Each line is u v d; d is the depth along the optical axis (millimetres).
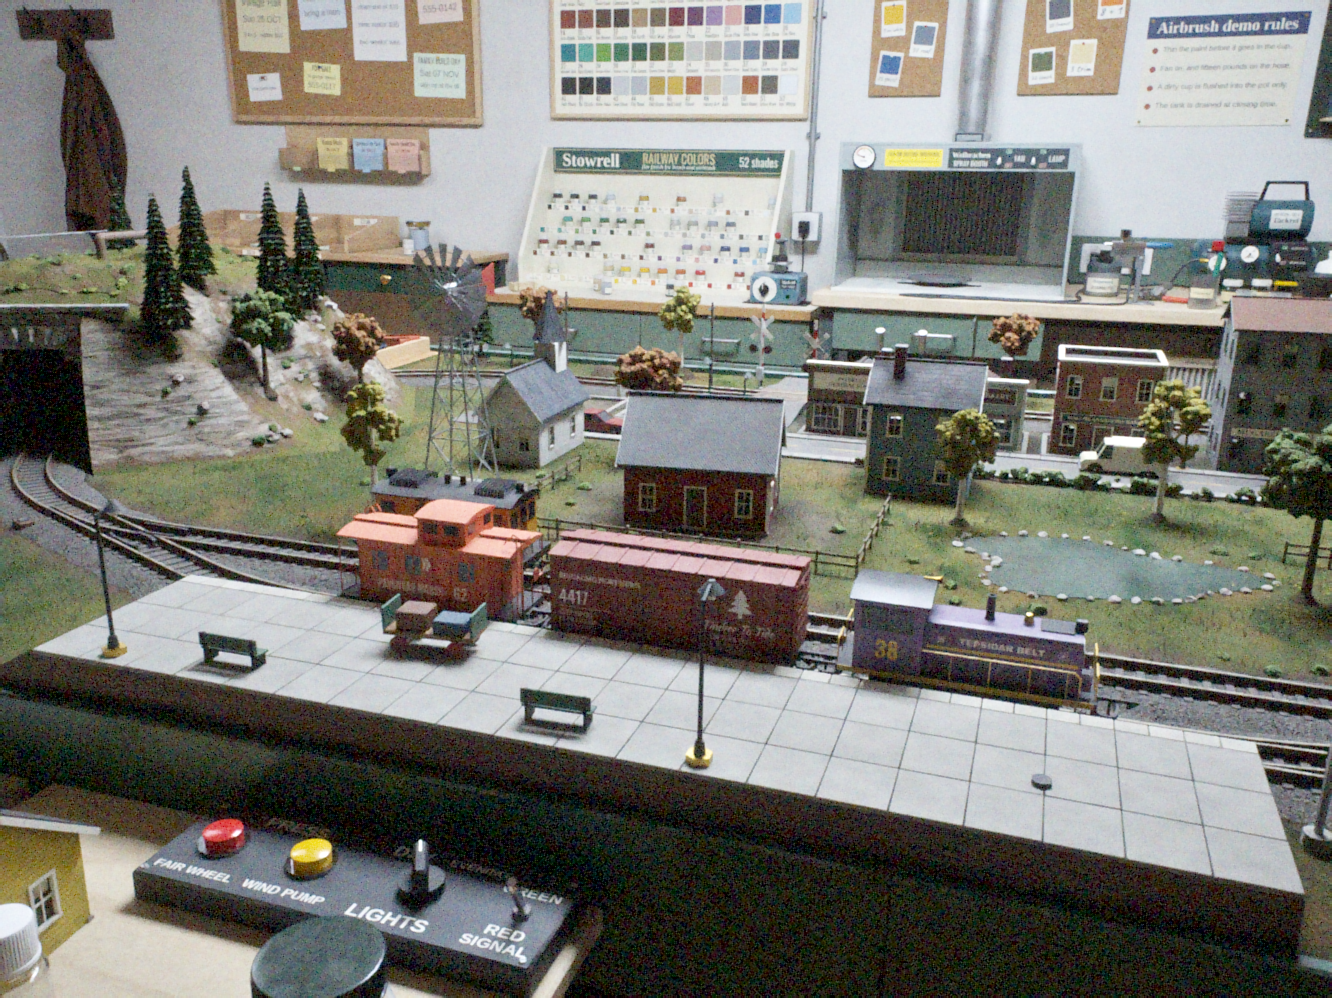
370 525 936
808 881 647
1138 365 1488
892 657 796
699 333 3385
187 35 4262
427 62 3966
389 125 4093
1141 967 594
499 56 3888
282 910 662
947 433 1226
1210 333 3343
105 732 802
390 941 640
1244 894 580
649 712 742
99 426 1434
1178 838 614
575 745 698
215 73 4268
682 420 1242
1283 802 723
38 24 4439
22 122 4617
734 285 3542
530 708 729
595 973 717
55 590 1048
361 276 3899
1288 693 865
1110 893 604
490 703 749
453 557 895
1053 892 614
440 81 3969
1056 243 3293
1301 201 3066
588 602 865
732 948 677
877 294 3123
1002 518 1293
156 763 794
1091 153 3374
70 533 1181
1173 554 1183
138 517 1208
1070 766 683
